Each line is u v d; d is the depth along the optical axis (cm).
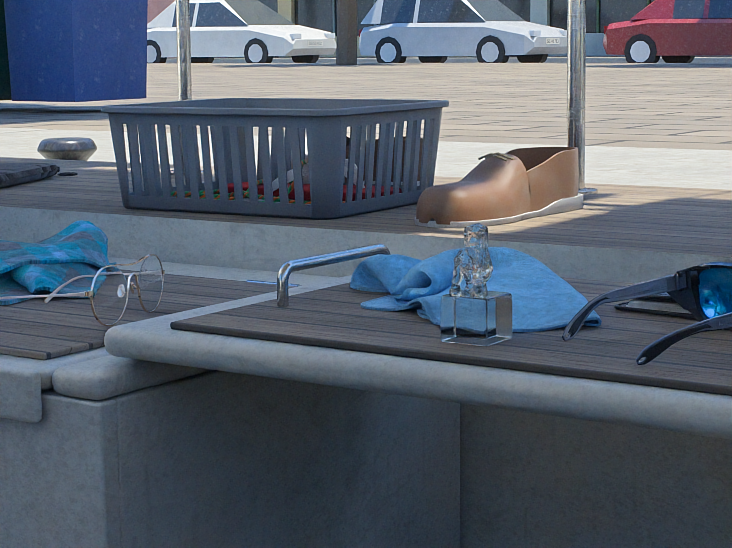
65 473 132.2
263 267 188.5
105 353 138.7
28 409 131.7
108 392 129.8
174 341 128.1
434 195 183.4
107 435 129.9
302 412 151.4
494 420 173.3
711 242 167.1
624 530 166.1
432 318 128.7
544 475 170.7
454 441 174.4
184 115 198.5
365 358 118.5
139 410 132.8
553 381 109.8
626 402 106.2
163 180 202.4
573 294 130.2
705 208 199.9
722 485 159.4
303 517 152.7
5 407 133.2
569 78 218.8
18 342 140.4
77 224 183.6
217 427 141.3
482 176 189.9
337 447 156.5
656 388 106.7
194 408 138.5
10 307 159.1
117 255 201.3
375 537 163.1
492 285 132.5
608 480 166.4
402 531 167.2
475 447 175.1
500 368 113.7
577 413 108.4
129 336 130.7
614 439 165.5
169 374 135.7
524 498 172.4
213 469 141.2
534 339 121.2
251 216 196.4
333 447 155.9
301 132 223.3
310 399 152.3
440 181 241.3
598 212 196.7
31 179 246.4
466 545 177.3
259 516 147.1
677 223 184.3
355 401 158.4
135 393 132.8
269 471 147.9
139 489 133.5
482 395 112.3
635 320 128.8
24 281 165.7
